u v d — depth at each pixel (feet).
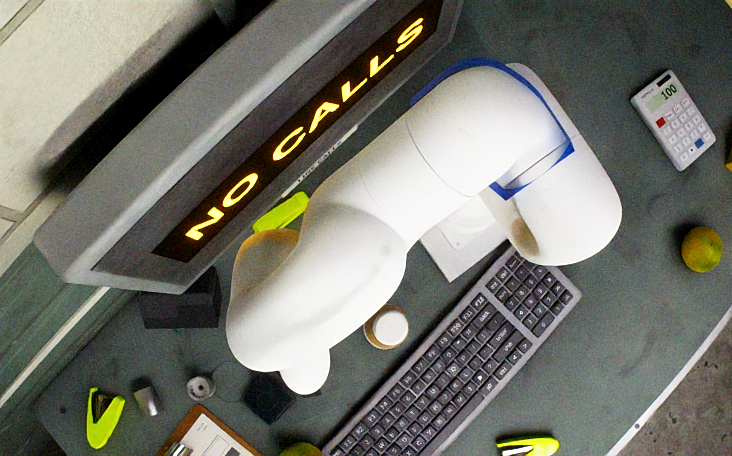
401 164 1.491
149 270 1.904
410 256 3.207
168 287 2.245
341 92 2.000
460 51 3.328
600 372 3.136
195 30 1.711
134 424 3.113
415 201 1.512
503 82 1.455
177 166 1.498
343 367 3.147
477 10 3.356
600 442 3.094
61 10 1.197
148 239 1.690
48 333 2.591
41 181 1.662
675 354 3.142
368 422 3.036
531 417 3.113
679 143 3.216
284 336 1.611
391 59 2.126
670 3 3.370
